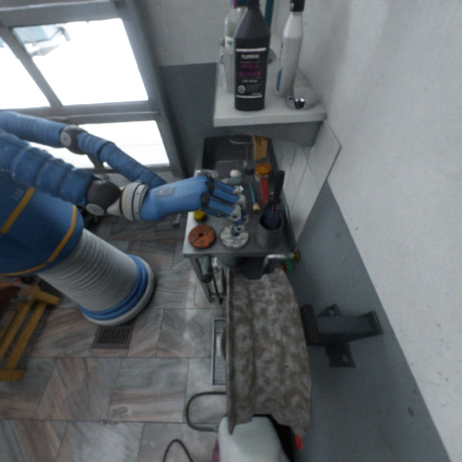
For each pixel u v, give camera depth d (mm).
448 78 240
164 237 2059
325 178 556
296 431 424
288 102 557
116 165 726
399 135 312
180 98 1385
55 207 967
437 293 260
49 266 929
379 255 363
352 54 426
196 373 1373
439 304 258
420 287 284
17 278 1746
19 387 1384
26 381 1402
